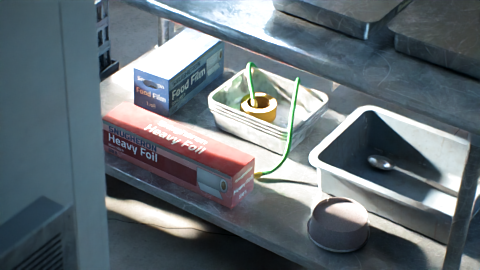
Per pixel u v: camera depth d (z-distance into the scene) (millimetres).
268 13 2591
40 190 995
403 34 2391
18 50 893
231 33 2515
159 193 3022
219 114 3207
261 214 2936
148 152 3039
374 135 3212
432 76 2371
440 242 2867
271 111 3231
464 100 2292
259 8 2611
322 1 2515
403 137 3156
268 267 3120
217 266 3114
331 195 3021
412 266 2781
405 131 3144
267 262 3138
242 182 2947
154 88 3297
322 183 2999
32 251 954
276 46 2461
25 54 903
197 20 2560
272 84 3354
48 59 933
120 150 3111
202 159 2938
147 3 2629
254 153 3178
